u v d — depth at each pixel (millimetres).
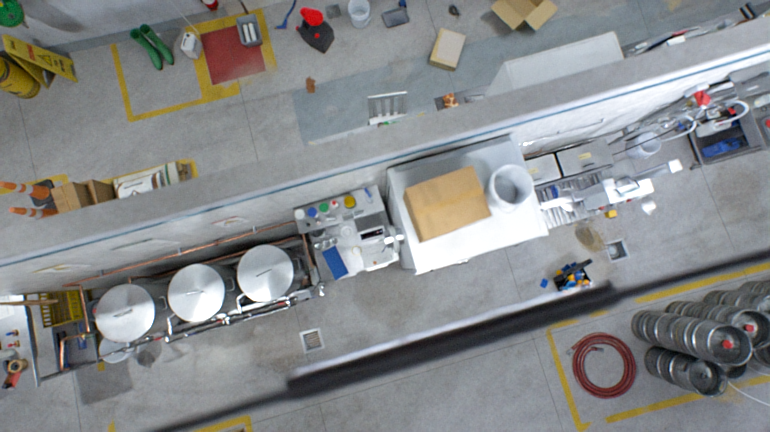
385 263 3529
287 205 2901
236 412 1272
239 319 4324
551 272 4400
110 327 3316
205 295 3346
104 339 3941
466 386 4248
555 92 2306
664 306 4360
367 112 4617
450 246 2529
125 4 4221
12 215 4453
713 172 4545
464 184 2273
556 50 2572
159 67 4616
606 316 4344
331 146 2261
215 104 4621
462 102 3694
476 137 2525
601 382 4259
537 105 2296
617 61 2330
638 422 4212
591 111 2718
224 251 4198
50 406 4211
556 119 2657
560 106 2371
